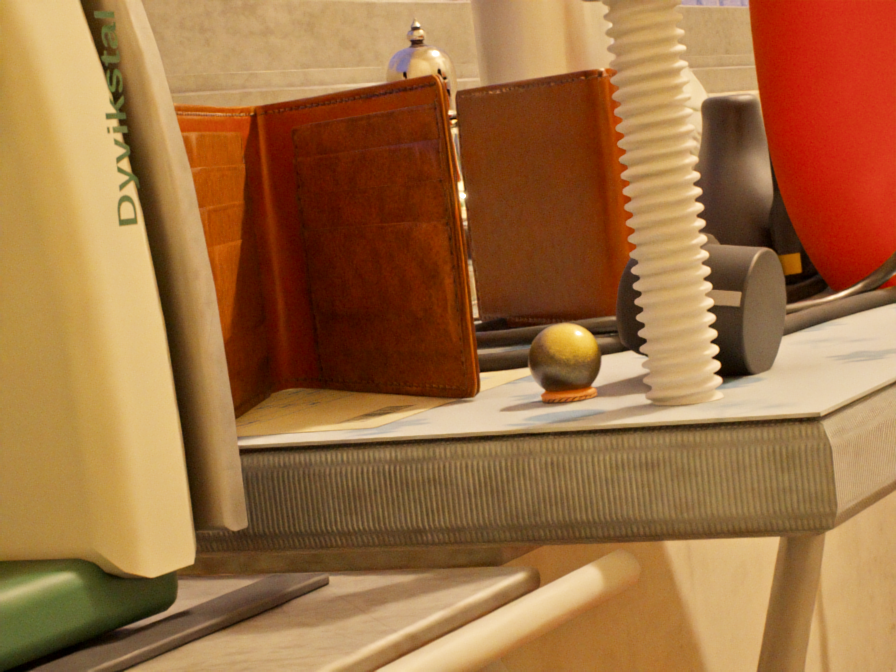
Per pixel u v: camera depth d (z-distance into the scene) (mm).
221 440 563
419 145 693
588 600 567
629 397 653
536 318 906
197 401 563
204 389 562
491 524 612
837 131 909
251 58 1294
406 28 1456
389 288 716
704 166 1026
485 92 921
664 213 616
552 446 603
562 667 1381
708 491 586
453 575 591
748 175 1016
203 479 564
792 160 927
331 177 743
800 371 670
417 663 493
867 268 924
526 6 1038
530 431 606
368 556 696
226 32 1273
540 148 883
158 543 543
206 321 562
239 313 713
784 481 577
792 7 913
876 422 605
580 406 644
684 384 620
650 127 616
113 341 536
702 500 586
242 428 681
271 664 507
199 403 563
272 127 776
